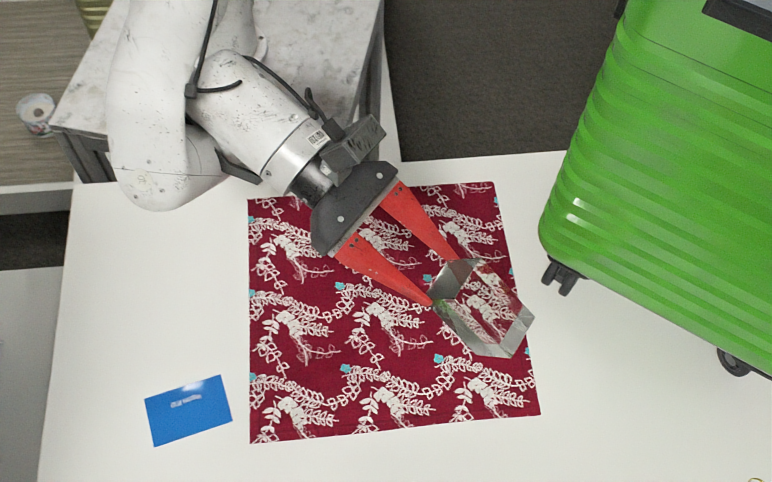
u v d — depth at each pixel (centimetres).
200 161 67.4
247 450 83.3
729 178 63.5
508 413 86.2
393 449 83.8
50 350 97.0
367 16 124.5
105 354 88.5
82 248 95.7
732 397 88.1
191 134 68.2
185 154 64.4
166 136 63.2
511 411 86.3
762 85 54.5
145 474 81.6
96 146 114.2
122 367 87.7
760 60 53.1
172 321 90.9
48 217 211.4
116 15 122.8
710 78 57.1
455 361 89.2
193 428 84.1
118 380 86.9
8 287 101.3
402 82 241.4
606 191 73.4
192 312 91.6
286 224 98.3
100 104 113.2
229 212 99.1
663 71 58.4
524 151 228.6
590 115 67.4
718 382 89.0
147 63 62.3
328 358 88.9
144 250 95.8
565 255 84.7
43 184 195.7
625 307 93.7
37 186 195.3
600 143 68.9
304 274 94.6
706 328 80.2
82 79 115.6
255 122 65.9
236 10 108.2
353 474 82.3
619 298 94.3
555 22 257.3
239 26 110.8
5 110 207.4
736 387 88.8
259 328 90.6
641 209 72.5
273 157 66.3
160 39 62.8
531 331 91.6
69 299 92.0
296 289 93.5
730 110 58.3
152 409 85.1
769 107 56.0
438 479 82.3
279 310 91.9
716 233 68.6
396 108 235.8
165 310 91.6
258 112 66.0
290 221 98.6
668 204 69.6
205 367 88.0
